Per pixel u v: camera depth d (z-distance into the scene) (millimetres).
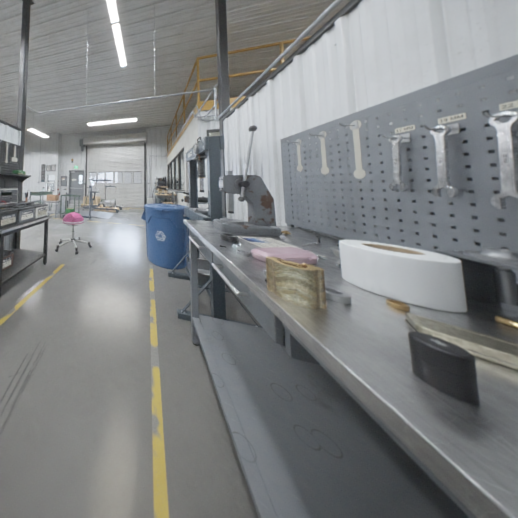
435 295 361
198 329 1117
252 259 603
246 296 548
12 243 2595
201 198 2180
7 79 5262
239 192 994
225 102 2230
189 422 815
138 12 3183
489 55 493
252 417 692
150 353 1150
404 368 241
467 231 498
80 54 4212
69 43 3898
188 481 651
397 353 263
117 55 4234
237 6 3047
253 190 975
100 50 4078
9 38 3780
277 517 482
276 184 1303
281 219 1272
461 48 541
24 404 873
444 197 537
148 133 9285
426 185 571
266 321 456
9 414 833
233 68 4636
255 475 552
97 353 1144
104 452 719
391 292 395
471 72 491
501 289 360
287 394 771
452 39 556
